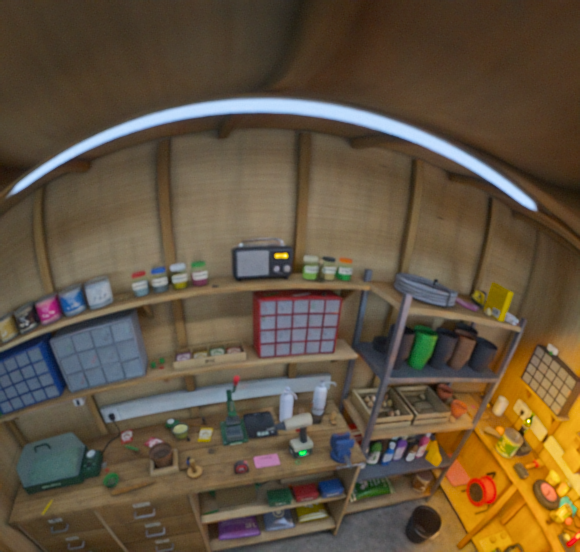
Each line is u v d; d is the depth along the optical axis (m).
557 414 1.390
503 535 2.069
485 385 2.170
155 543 1.877
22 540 1.485
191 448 1.662
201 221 0.989
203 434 1.720
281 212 1.022
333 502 2.242
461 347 1.394
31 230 0.688
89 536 1.655
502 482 2.212
